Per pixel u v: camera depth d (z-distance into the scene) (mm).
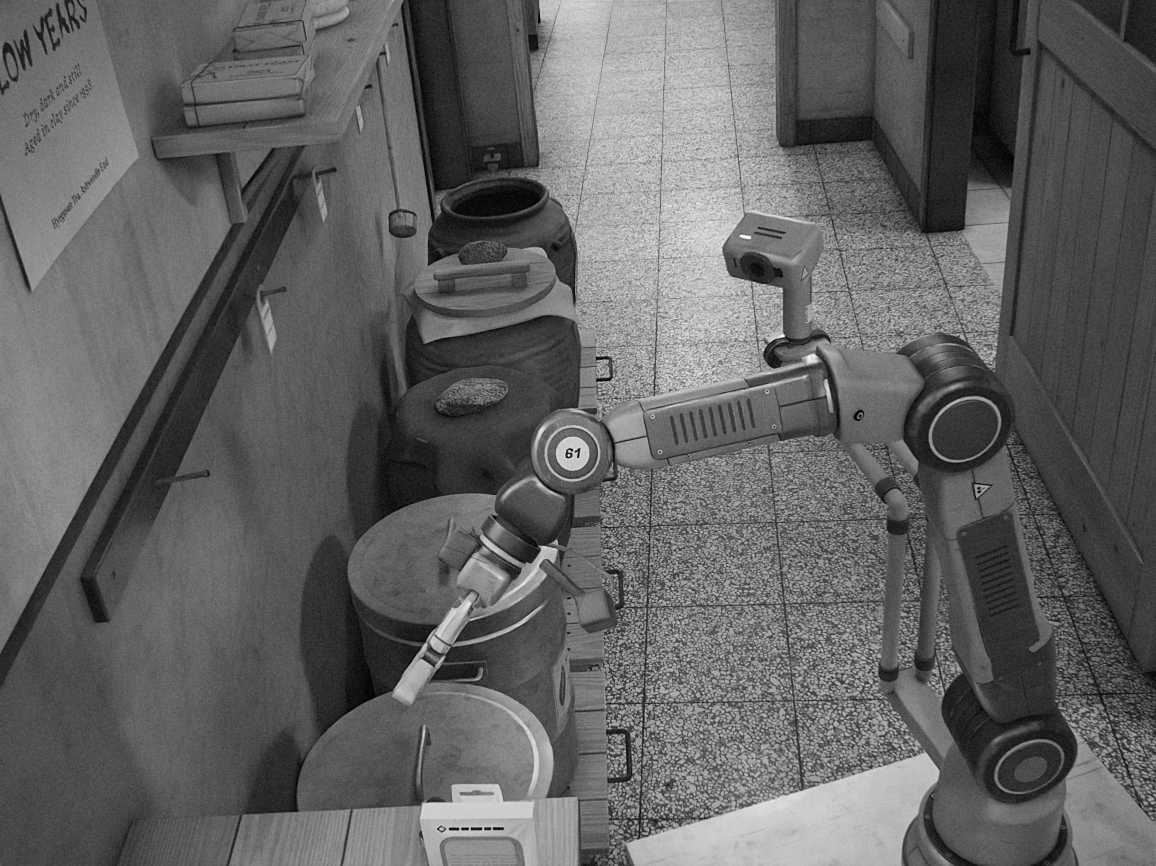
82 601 1316
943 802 1219
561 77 6208
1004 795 1149
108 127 1465
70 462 1314
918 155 4424
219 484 1785
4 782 1126
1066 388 2963
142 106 1584
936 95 4159
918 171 4442
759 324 3966
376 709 1854
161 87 1656
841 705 2600
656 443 934
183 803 1558
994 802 1163
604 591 934
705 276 4273
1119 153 2542
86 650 1317
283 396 2150
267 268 2041
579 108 5802
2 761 1125
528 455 2496
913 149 4491
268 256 2052
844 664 2698
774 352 1501
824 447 3377
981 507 998
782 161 5066
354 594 2086
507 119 5147
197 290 1746
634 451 935
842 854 1496
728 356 3817
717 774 2477
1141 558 2567
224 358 1791
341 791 1727
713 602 2900
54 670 1241
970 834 1182
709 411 934
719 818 1557
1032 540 2983
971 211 4531
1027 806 1163
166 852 1354
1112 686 2574
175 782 1537
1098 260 2702
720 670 2715
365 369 2842
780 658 2730
